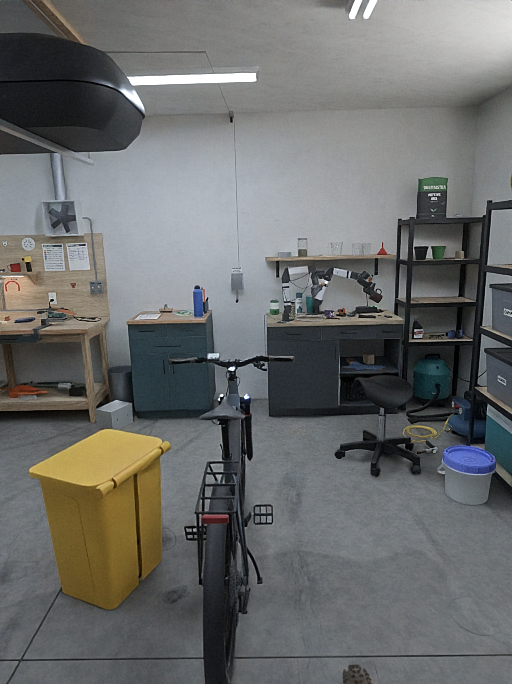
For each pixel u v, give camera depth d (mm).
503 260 3888
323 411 4400
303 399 4303
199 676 1819
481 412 3612
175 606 2169
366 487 3142
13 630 2058
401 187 4433
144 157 4401
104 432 2488
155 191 4467
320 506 2936
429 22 2544
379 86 3632
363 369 4327
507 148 3786
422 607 2126
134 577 2265
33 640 2004
